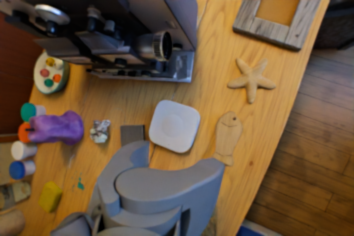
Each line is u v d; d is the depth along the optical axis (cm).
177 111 37.0
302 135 98.0
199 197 14.8
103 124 43.0
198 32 38.7
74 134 43.8
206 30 38.2
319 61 95.8
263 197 103.2
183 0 27.2
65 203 49.0
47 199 47.7
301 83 98.6
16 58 124.6
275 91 34.1
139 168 15.4
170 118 37.3
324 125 94.6
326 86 94.6
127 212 12.1
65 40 26.2
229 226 36.0
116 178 13.9
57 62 47.3
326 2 31.5
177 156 39.5
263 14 34.4
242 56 36.0
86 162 46.7
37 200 52.5
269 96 34.4
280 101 33.8
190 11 31.5
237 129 35.0
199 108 38.3
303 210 96.5
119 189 12.5
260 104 34.9
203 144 38.0
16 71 126.9
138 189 12.8
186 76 37.9
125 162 16.0
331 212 92.4
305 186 96.7
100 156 45.3
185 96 39.2
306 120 97.5
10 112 133.0
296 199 97.8
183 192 13.1
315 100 96.2
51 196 47.2
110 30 24.0
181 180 14.4
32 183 53.2
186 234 15.4
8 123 134.3
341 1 53.5
